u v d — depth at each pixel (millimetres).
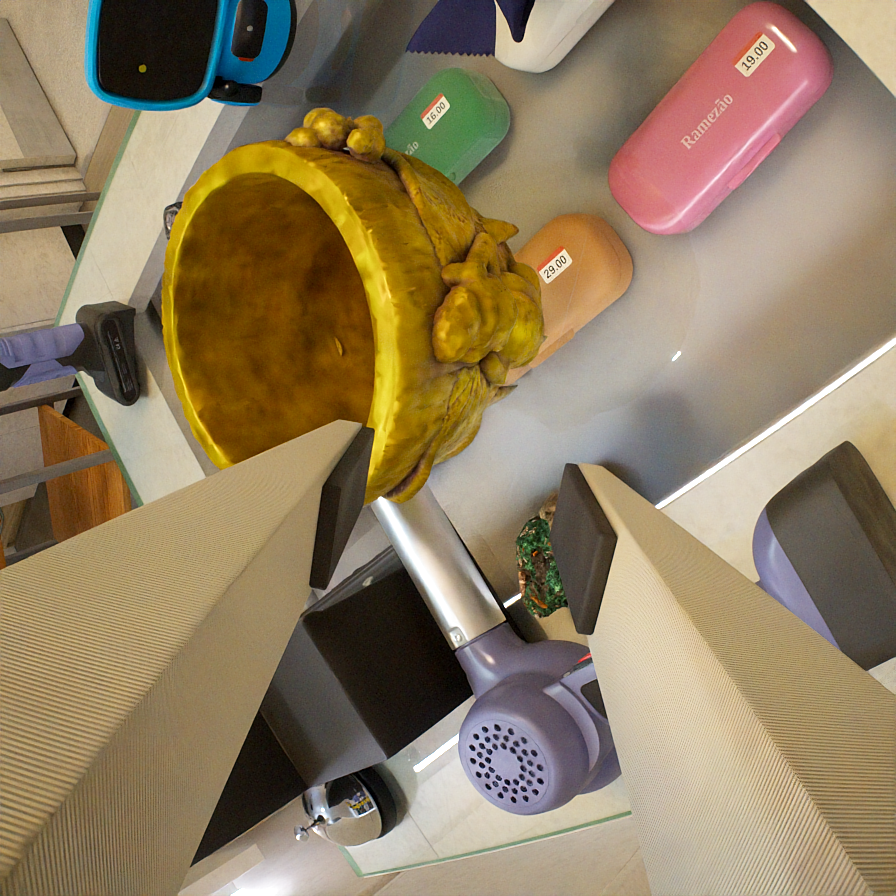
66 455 1995
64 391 2106
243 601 52
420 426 308
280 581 66
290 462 82
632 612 71
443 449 342
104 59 405
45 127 2535
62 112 2576
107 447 1827
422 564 437
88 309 662
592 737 363
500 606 469
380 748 399
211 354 396
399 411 295
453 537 446
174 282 371
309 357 432
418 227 300
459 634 429
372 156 310
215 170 329
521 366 377
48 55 2577
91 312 657
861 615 263
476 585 436
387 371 290
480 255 313
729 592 64
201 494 65
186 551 52
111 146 2386
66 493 2060
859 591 263
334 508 83
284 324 424
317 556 84
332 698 413
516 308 313
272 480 74
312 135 301
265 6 436
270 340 419
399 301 283
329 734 426
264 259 401
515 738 366
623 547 79
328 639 415
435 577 434
